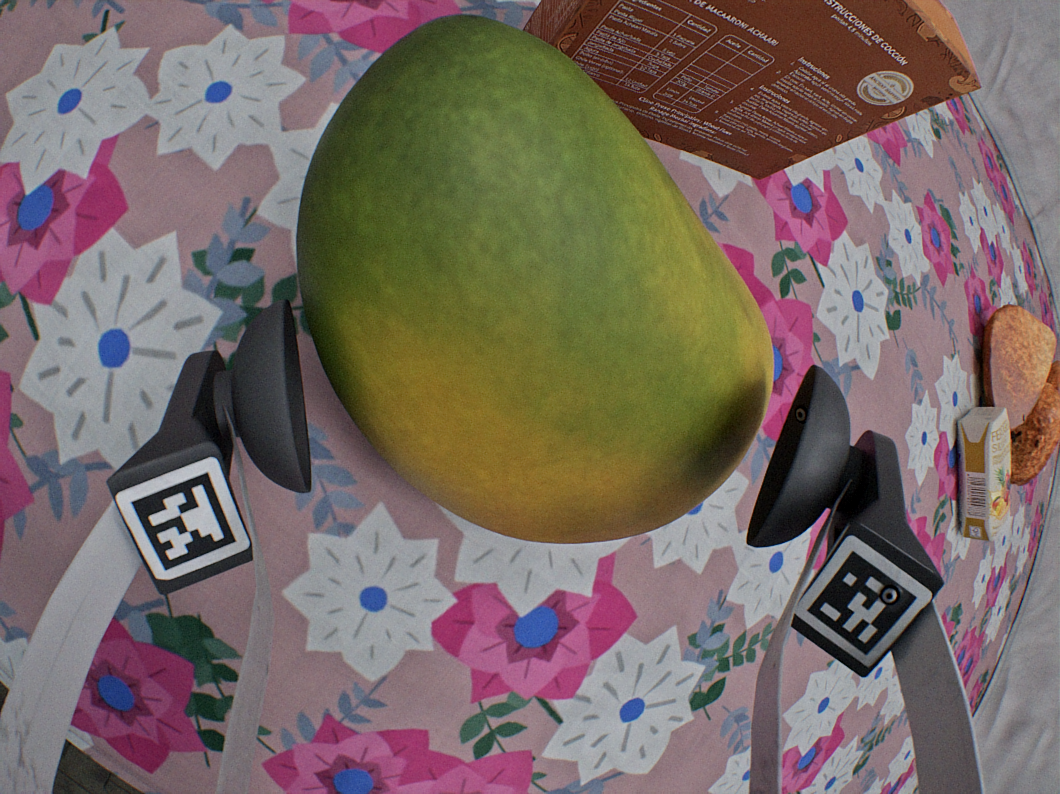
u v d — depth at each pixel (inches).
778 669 2.13
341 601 6.20
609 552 7.62
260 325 3.41
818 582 2.83
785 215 9.24
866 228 10.41
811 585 2.87
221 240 5.71
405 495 6.56
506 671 6.99
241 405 3.29
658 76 6.20
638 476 4.01
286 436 3.26
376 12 6.39
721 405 3.94
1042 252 18.40
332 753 5.98
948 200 12.78
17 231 4.45
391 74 2.54
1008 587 15.70
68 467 4.85
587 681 7.47
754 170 8.62
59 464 4.80
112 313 5.15
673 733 8.12
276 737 5.70
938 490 11.71
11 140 4.23
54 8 4.17
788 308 9.14
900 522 2.63
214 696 5.43
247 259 5.85
